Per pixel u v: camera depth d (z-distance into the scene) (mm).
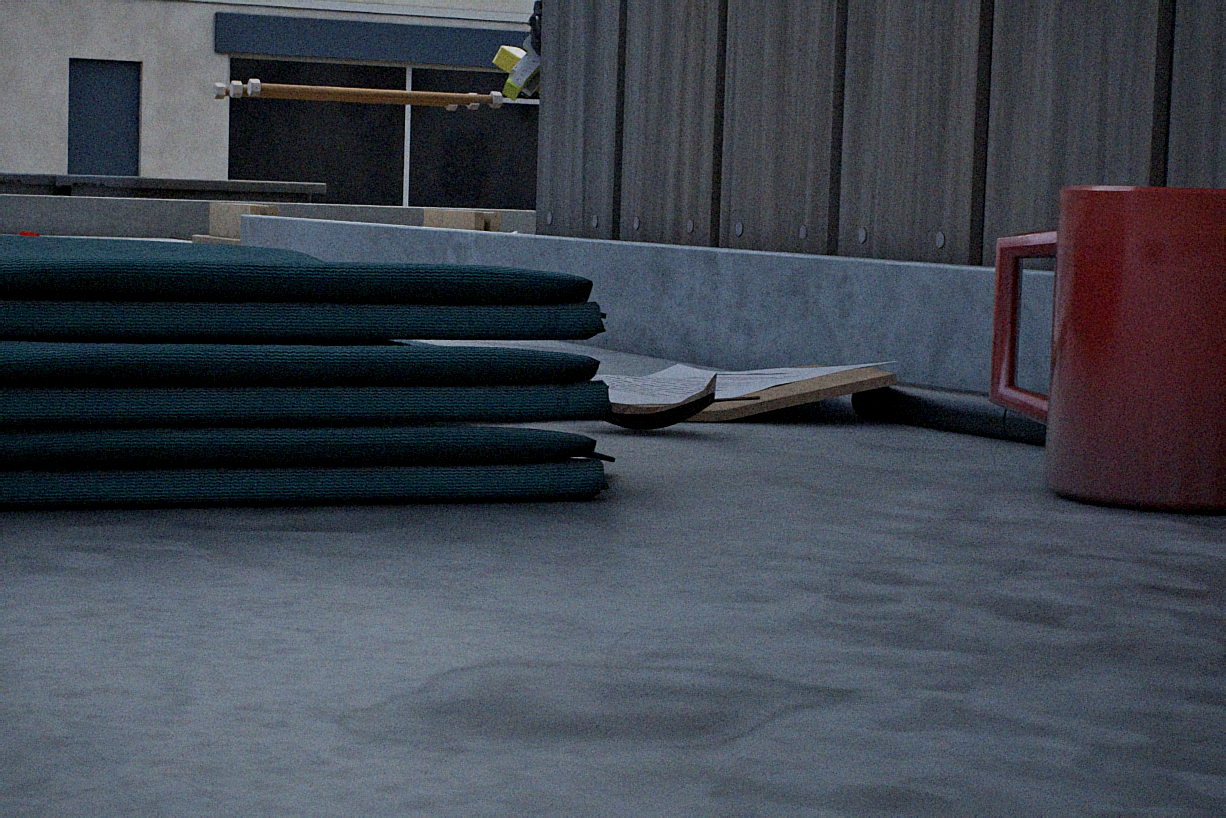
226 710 390
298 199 5042
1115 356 693
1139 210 686
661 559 570
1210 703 422
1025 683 434
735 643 464
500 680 421
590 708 401
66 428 619
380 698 403
